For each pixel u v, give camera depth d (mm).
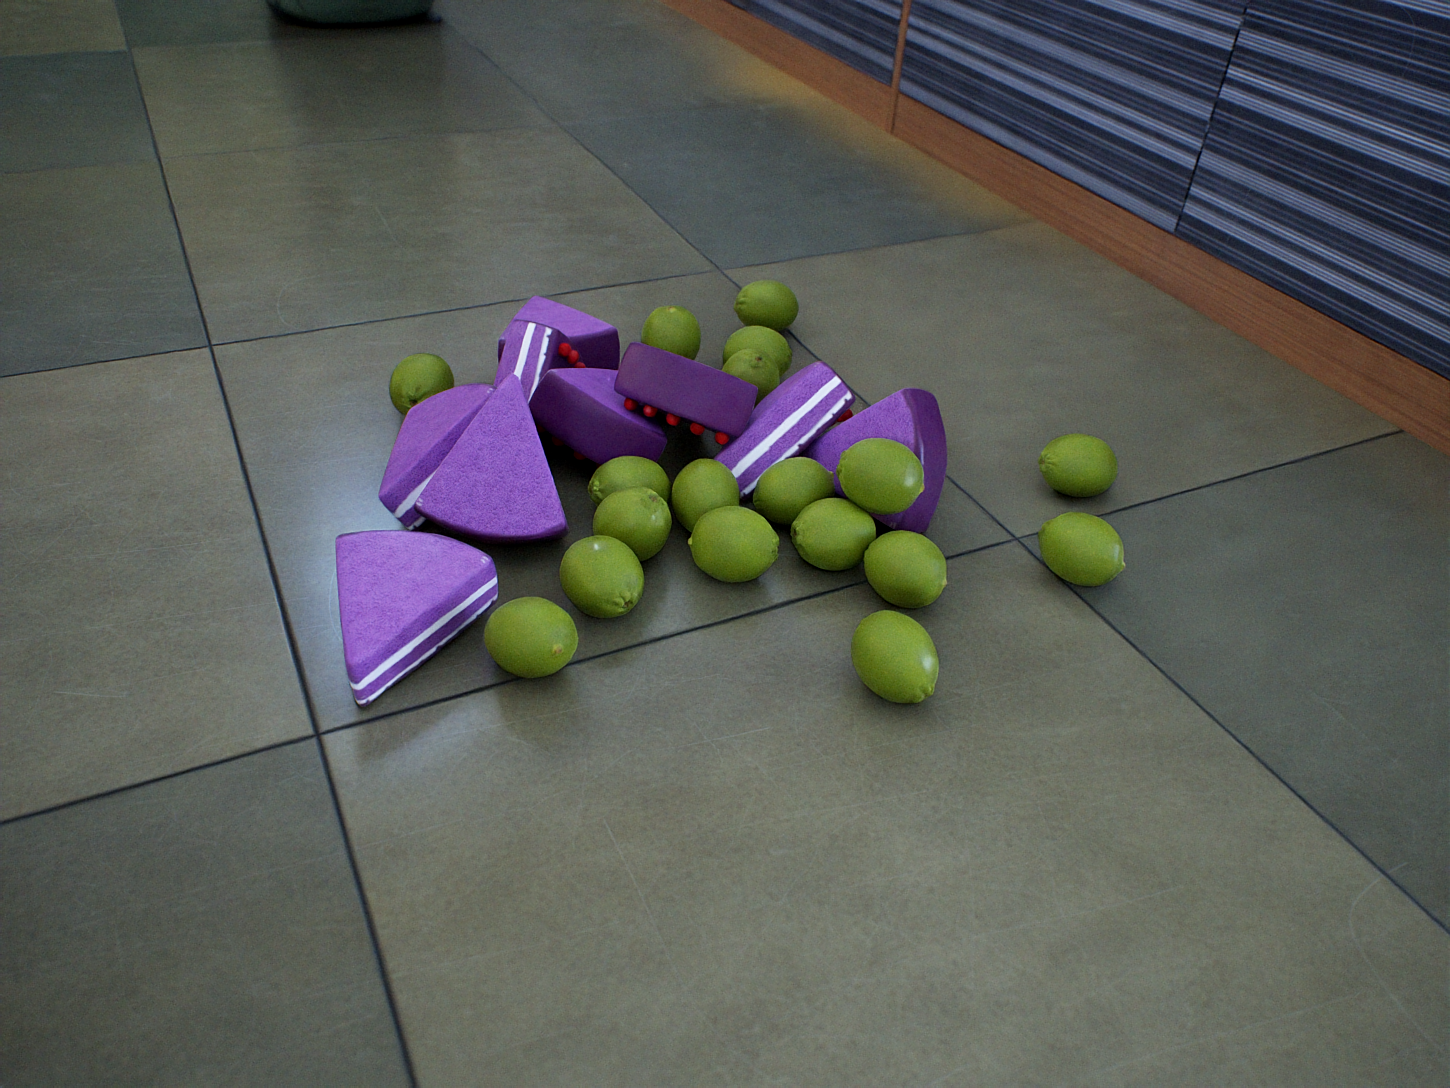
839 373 1220
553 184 1616
